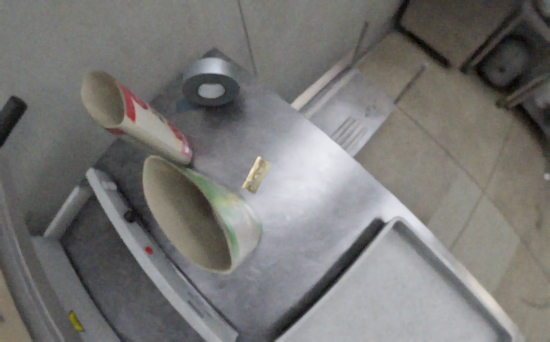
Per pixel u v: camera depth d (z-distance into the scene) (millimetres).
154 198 196
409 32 1537
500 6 767
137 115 227
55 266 284
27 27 171
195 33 445
